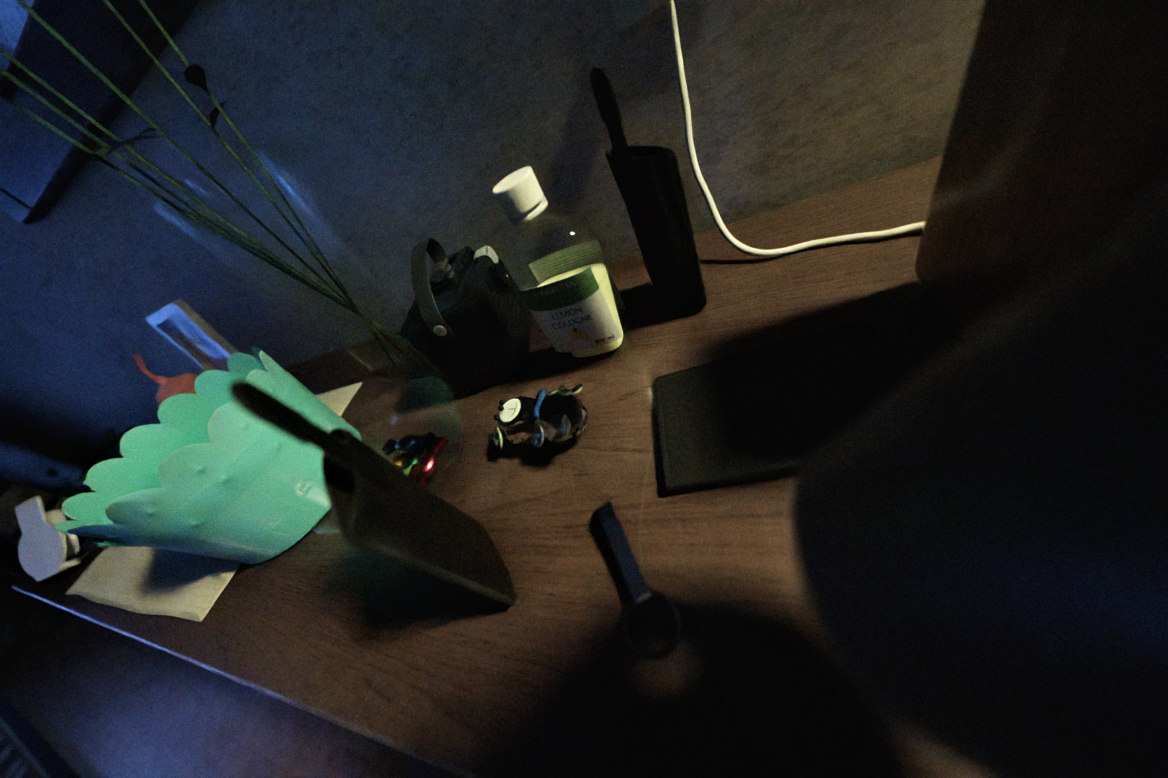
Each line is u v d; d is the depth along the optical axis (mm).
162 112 393
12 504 568
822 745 134
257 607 317
